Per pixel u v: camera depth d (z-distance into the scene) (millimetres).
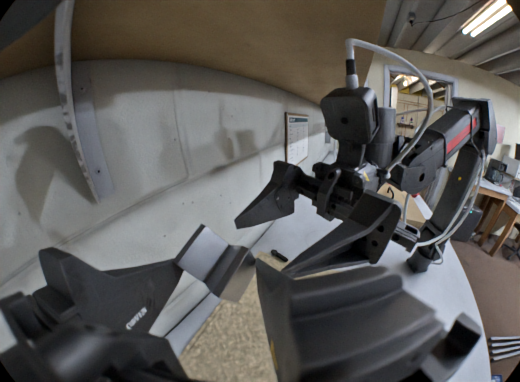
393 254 349
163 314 207
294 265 81
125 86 119
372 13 58
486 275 506
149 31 75
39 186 62
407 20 517
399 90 2796
